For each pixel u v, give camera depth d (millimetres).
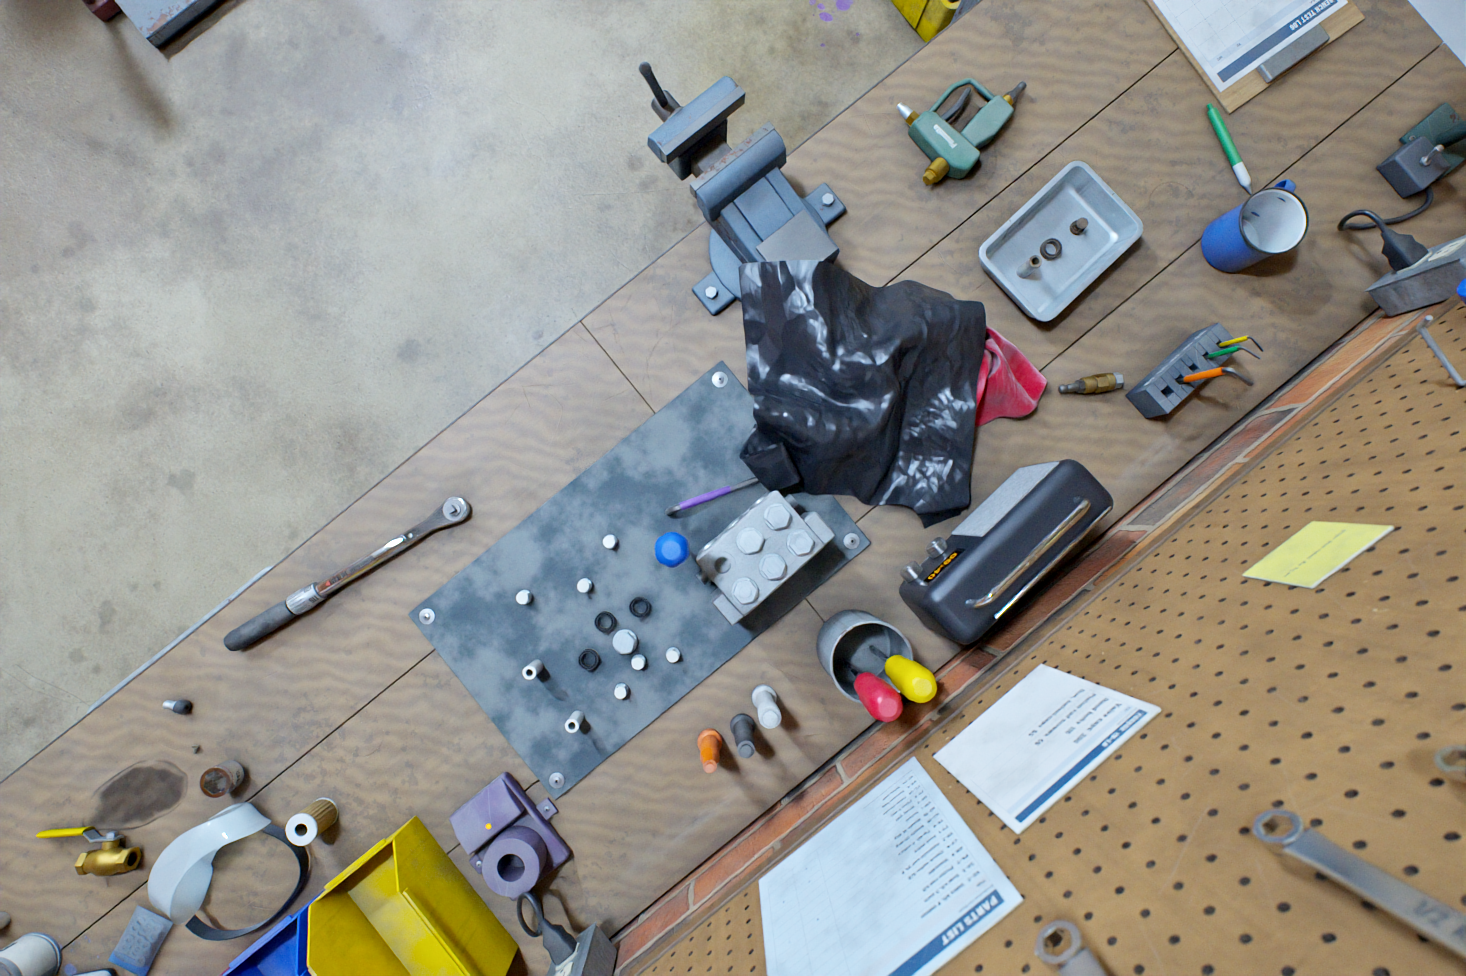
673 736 980
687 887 950
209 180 1927
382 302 1914
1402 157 974
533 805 969
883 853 645
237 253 1920
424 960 967
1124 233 985
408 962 967
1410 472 595
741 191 895
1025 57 1012
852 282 944
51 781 981
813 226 904
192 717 984
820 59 1933
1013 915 480
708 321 1000
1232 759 465
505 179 1924
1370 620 486
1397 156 975
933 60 1012
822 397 938
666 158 879
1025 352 997
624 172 1924
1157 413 961
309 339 1911
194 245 1921
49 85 1937
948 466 966
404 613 988
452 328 1910
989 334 965
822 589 987
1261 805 422
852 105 1011
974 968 465
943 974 478
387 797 979
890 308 951
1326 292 998
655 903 977
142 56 1939
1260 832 370
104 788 981
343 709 983
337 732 982
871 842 675
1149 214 1003
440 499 993
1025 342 998
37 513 1897
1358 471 647
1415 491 570
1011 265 998
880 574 987
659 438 991
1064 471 840
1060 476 839
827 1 1938
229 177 1927
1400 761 388
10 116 1935
